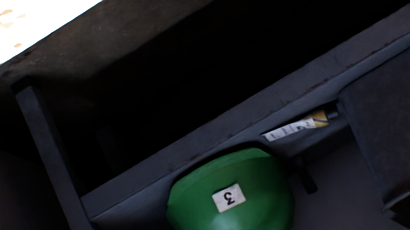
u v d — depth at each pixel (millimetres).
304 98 1632
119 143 2057
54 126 1791
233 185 1695
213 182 1702
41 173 1925
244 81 2039
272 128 1688
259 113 1643
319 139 1833
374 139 1611
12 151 1888
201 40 1971
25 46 198
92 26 1757
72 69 1857
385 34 1599
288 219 1758
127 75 1968
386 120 1611
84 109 2016
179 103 2078
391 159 1592
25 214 1771
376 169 1602
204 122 2050
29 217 1778
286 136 1748
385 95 1623
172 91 2089
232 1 1888
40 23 193
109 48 1848
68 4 192
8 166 1812
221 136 1657
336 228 1918
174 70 2034
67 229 1895
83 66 1865
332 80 1616
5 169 1795
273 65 2025
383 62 1641
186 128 2061
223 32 1981
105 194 1706
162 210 1809
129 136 2100
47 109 1804
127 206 1719
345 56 1614
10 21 189
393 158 1591
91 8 1706
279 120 1670
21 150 1926
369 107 1628
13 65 1759
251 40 2053
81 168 2123
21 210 1765
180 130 2064
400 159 1586
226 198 1692
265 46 2040
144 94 2070
